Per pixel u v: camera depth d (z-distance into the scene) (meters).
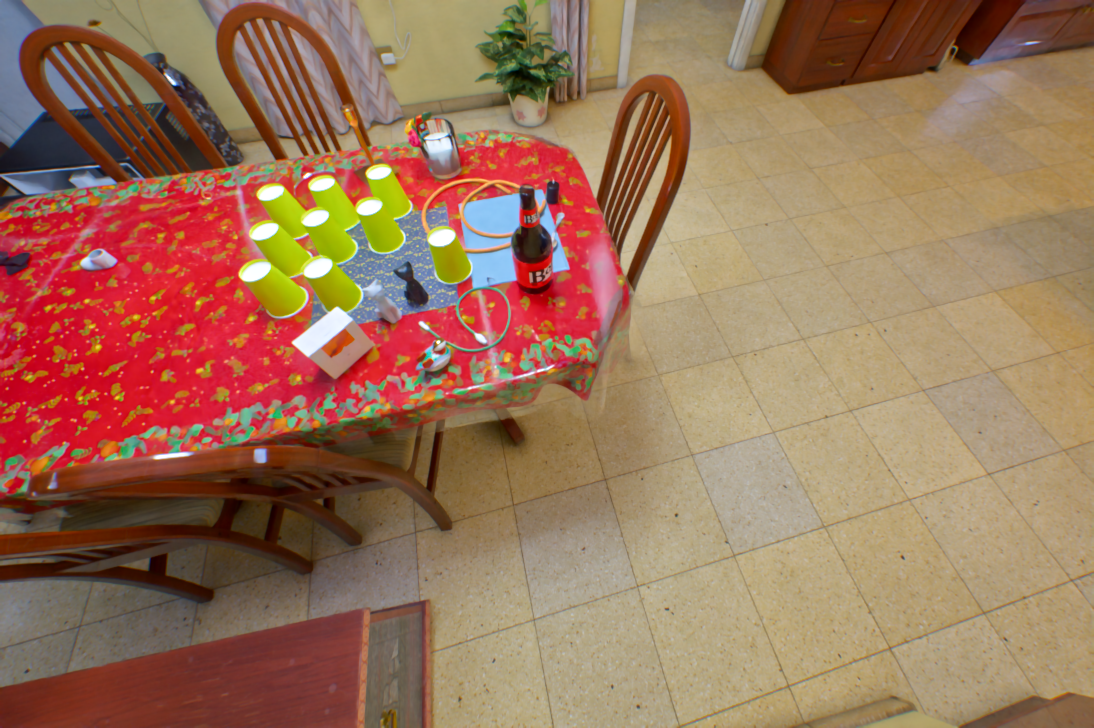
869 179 2.292
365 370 0.833
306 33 1.182
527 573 1.294
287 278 0.881
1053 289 1.882
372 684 0.820
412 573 1.295
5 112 2.207
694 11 3.431
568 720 1.113
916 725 0.989
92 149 1.239
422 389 0.810
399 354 0.853
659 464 1.472
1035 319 1.795
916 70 2.857
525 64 2.180
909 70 2.842
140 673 0.759
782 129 2.545
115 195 1.115
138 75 2.101
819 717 1.114
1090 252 2.001
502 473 1.456
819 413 1.571
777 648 1.194
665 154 2.416
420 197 1.108
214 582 1.284
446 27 2.270
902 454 1.488
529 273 0.852
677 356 1.703
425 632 1.132
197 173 1.160
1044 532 1.352
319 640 0.784
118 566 1.012
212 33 2.040
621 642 1.202
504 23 2.204
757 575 1.290
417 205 1.091
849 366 1.676
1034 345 1.726
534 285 0.892
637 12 3.425
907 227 2.094
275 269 0.847
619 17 2.451
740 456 1.486
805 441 1.514
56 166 1.731
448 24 2.261
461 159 1.193
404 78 2.427
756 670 1.167
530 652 1.190
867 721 1.051
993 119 2.595
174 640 1.207
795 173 2.322
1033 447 1.500
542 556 1.319
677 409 1.581
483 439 1.521
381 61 2.318
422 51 2.336
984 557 1.314
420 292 0.893
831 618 1.231
